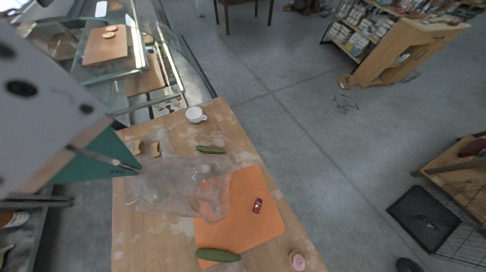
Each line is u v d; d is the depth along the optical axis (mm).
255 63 2653
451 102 2046
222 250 442
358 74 2264
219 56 2802
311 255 452
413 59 1799
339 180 1448
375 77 2019
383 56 1877
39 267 1102
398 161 1556
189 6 4481
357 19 2204
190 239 478
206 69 2559
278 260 446
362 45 2171
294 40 3147
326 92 2189
